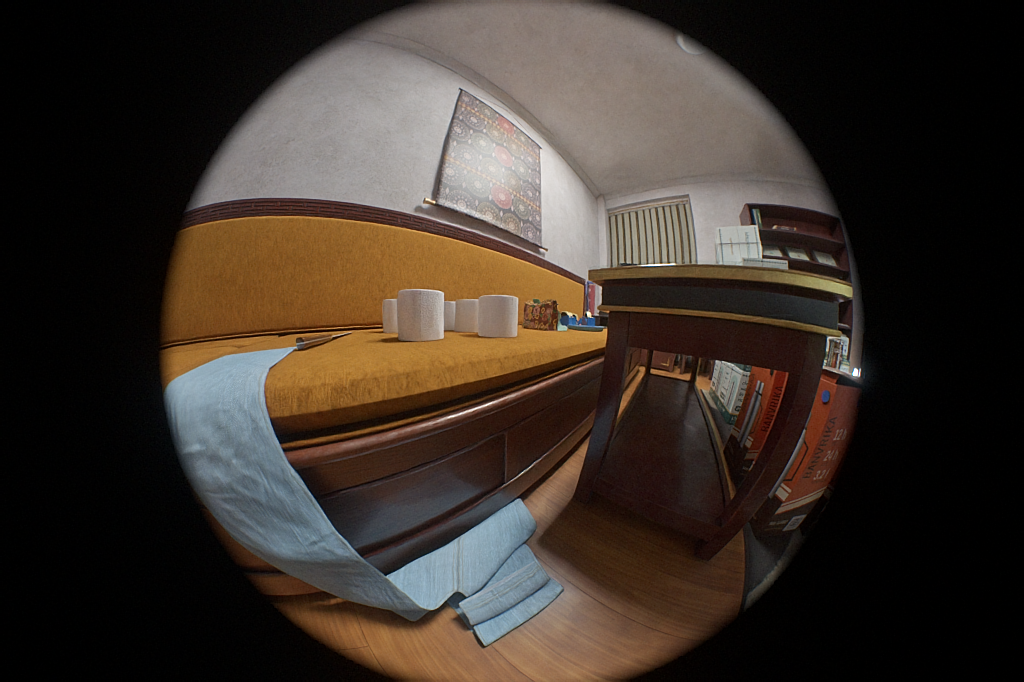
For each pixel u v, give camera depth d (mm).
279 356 142
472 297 999
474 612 112
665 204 1754
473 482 279
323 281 489
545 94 812
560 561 233
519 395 300
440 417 210
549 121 1132
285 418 90
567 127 1179
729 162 721
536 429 393
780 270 85
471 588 148
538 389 335
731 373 646
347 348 237
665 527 249
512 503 356
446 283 878
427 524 216
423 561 170
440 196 820
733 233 561
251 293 279
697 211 1403
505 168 1082
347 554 83
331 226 460
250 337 297
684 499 234
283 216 309
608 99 730
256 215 220
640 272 248
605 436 345
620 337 316
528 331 688
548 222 1551
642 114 763
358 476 141
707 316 188
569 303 1765
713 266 162
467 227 1009
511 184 1151
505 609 127
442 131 711
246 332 282
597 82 585
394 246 666
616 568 192
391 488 177
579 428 572
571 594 158
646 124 858
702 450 362
